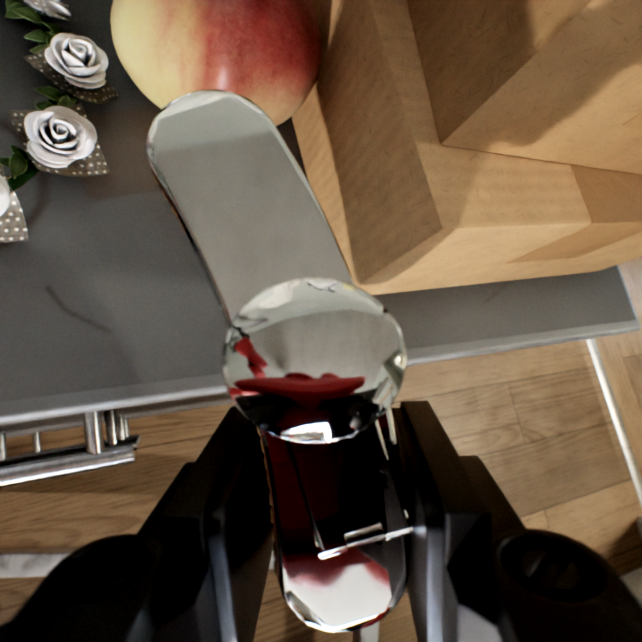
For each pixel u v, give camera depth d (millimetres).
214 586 56
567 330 267
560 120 142
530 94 128
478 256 186
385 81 157
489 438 1178
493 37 126
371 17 159
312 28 171
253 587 69
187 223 65
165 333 186
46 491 814
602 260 252
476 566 52
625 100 135
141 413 628
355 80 175
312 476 60
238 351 51
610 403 1360
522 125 143
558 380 1317
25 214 179
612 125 148
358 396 52
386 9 161
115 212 192
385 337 53
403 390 1127
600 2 99
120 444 400
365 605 67
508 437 1200
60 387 167
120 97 208
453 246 163
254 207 66
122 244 190
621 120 146
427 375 1164
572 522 1198
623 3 100
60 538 802
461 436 1149
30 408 162
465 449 1143
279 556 66
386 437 67
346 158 190
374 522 63
